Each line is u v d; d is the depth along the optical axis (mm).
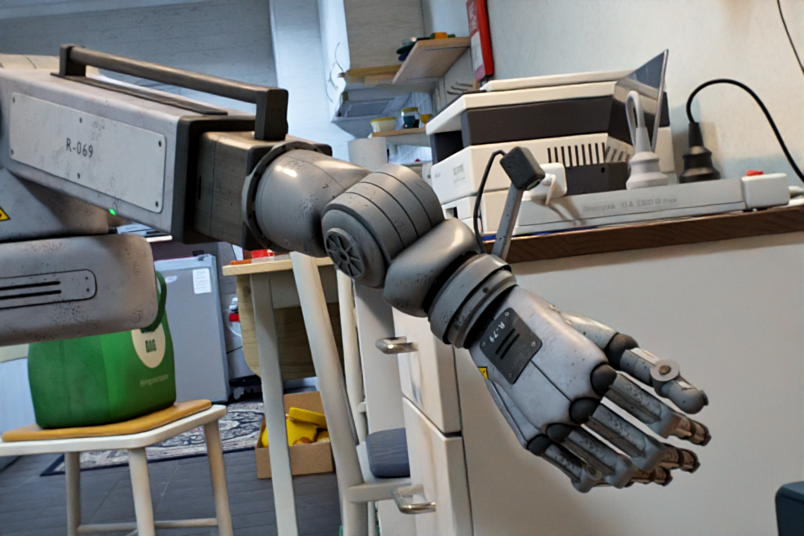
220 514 2574
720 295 1077
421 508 1172
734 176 1825
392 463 1546
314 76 6557
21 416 5382
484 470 1055
